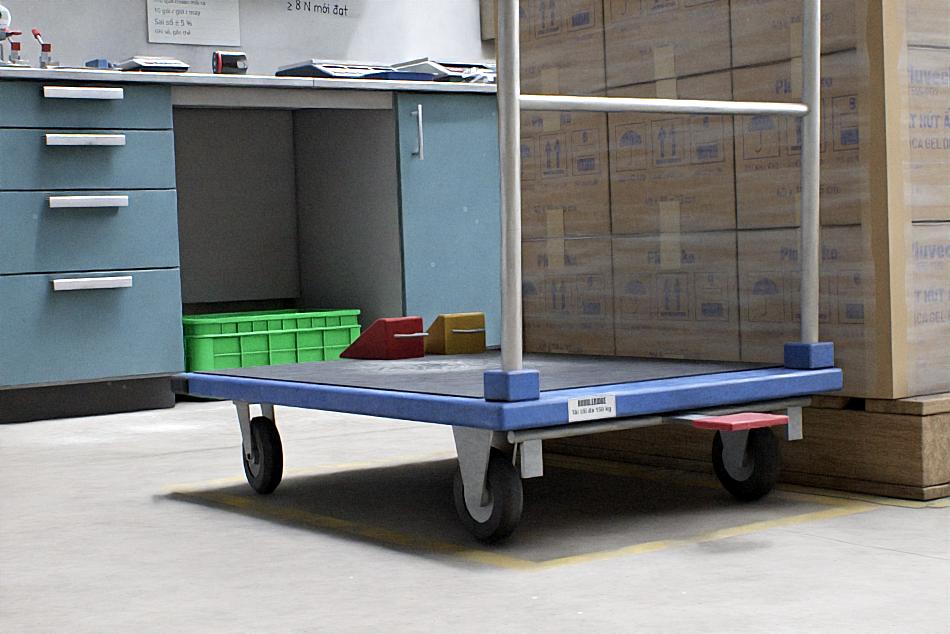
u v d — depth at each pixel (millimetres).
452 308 4612
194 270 4792
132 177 4042
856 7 2295
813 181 2229
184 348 4367
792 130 2413
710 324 2580
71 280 3917
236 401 2573
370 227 4646
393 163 4527
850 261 2336
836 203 2352
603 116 2766
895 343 2282
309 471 2819
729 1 2509
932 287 2335
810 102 2221
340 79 4359
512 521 2021
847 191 2334
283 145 4960
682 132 2609
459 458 2073
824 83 2357
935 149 2335
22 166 3878
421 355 2775
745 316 2515
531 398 1947
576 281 2852
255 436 2549
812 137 2224
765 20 2446
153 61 4151
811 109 2221
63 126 3936
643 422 2082
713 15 2535
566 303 2878
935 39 2332
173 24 4806
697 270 2597
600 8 2756
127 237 4036
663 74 2635
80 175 3963
